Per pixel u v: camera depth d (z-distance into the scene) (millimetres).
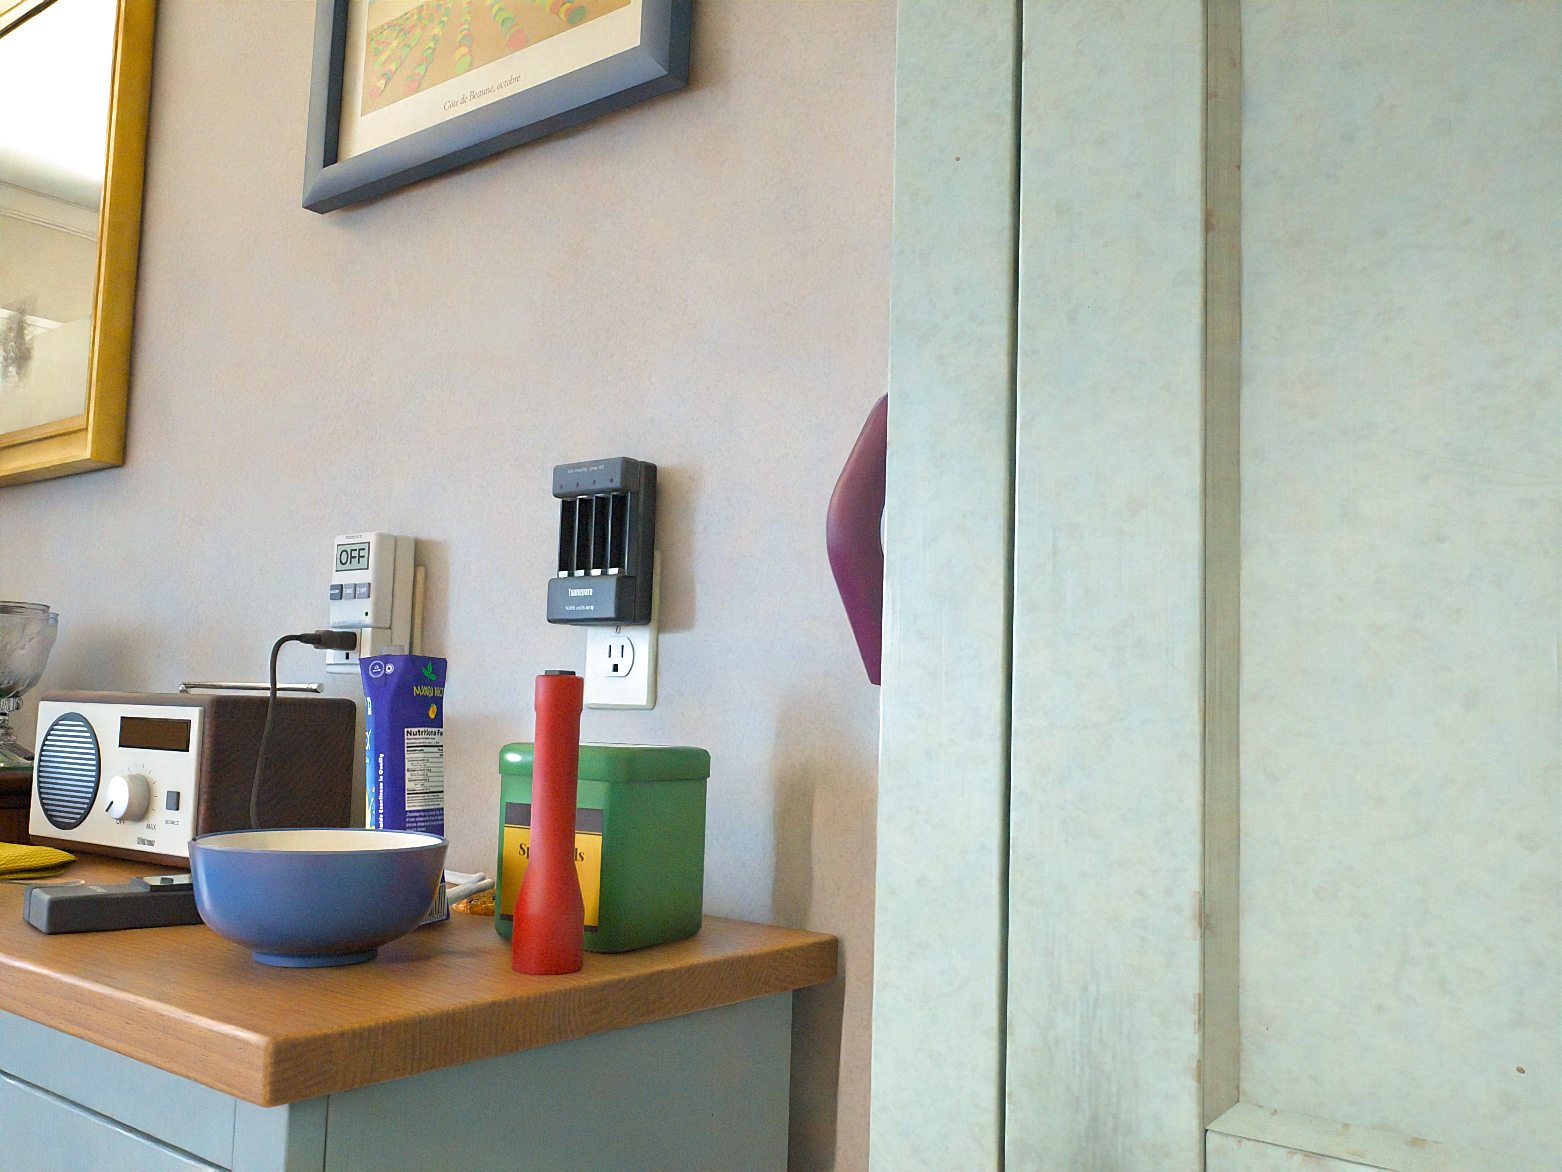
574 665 1010
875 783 834
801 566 885
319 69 1245
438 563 1123
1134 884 329
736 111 957
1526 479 290
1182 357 333
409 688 805
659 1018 708
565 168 1067
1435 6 310
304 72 1322
